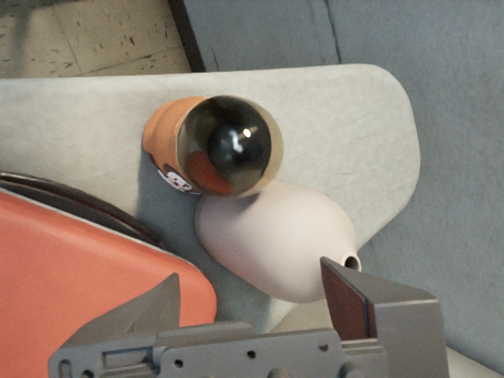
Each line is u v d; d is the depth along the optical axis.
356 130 0.521
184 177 0.341
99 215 0.409
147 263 0.352
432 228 0.753
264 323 0.500
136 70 1.285
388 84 0.532
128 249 0.348
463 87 0.606
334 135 0.509
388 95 0.535
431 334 0.150
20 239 0.310
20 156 0.377
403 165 0.559
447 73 0.617
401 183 0.561
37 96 0.377
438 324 0.149
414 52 0.648
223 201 0.396
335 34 0.768
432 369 0.150
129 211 0.420
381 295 0.157
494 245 0.665
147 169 0.422
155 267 0.355
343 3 0.728
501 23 0.537
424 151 0.702
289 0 0.839
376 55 0.709
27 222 0.312
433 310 0.149
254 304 0.491
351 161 0.524
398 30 0.657
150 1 1.280
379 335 0.149
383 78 0.529
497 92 0.571
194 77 0.436
